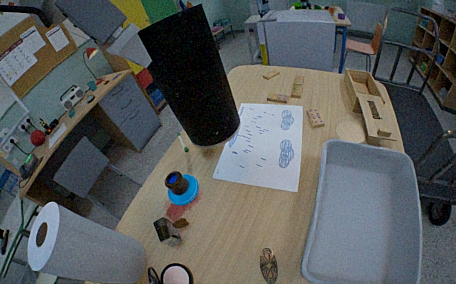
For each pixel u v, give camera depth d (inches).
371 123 13.13
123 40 4.75
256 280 10.23
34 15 2.76
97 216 51.32
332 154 13.32
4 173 60.78
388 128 12.15
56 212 7.21
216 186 16.27
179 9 88.19
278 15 34.56
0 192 111.48
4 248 18.56
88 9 3.34
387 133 11.37
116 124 52.70
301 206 12.88
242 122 20.74
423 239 20.61
